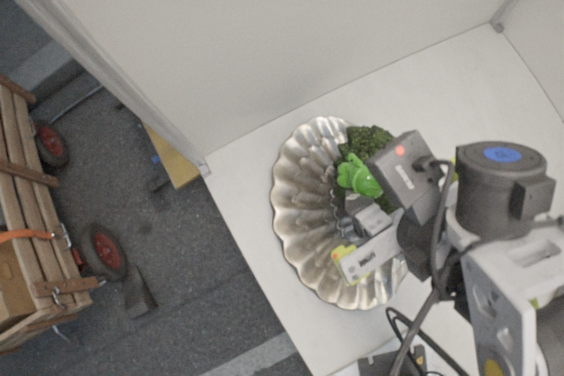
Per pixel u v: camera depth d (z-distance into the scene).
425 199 0.228
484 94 0.642
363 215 0.292
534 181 0.146
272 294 0.567
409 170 0.218
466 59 0.658
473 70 0.653
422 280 0.241
